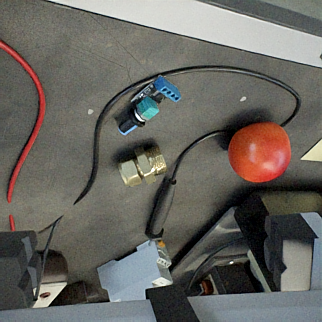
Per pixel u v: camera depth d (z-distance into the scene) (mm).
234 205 518
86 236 456
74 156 341
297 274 115
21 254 113
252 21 289
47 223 409
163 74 297
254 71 331
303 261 114
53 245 448
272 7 319
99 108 307
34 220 397
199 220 519
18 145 310
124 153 360
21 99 277
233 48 304
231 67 317
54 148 325
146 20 259
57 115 299
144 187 415
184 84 316
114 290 509
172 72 298
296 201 480
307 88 372
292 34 312
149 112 305
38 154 325
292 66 341
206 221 529
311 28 328
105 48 266
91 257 502
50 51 255
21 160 317
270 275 434
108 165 366
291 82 358
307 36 319
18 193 356
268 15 303
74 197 388
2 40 240
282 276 115
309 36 319
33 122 297
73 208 403
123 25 257
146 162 343
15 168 324
